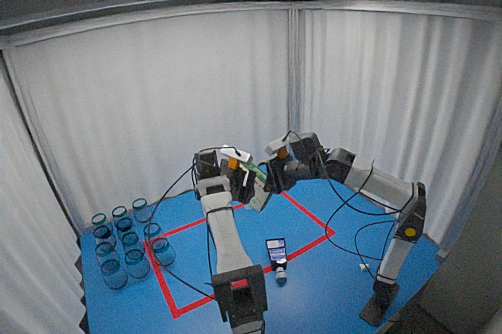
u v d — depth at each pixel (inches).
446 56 31.08
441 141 35.15
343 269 38.23
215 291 17.09
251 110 57.70
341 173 25.43
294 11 50.21
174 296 35.34
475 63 28.12
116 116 43.24
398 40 35.91
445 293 52.87
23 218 25.14
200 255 42.06
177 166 54.21
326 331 30.06
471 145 31.42
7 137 27.02
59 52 33.89
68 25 31.45
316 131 60.55
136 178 50.24
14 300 18.32
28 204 27.62
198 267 39.94
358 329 29.78
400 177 43.89
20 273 19.83
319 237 44.33
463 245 46.81
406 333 54.71
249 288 19.03
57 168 39.46
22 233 23.37
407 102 39.15
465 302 48.58
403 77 38.01
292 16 50.90
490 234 41.34
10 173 25.02
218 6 42.50
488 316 44.18
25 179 29.85
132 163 48.49
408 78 37.54
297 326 31.01
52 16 20.16
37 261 24.97
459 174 34.16
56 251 32.01
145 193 52.32
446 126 33.81
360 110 47.94
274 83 58.17
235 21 47.60
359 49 42.75
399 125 41.73
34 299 20.76
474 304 46.70
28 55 31.70
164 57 43.66
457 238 35.61
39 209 31.99
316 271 38.37
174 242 44.57
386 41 38.52
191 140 53.39
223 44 48.52
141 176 50.28
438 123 35.18
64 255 33.64
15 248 22.03
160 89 45.89
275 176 30.04
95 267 39.32
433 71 33.14
